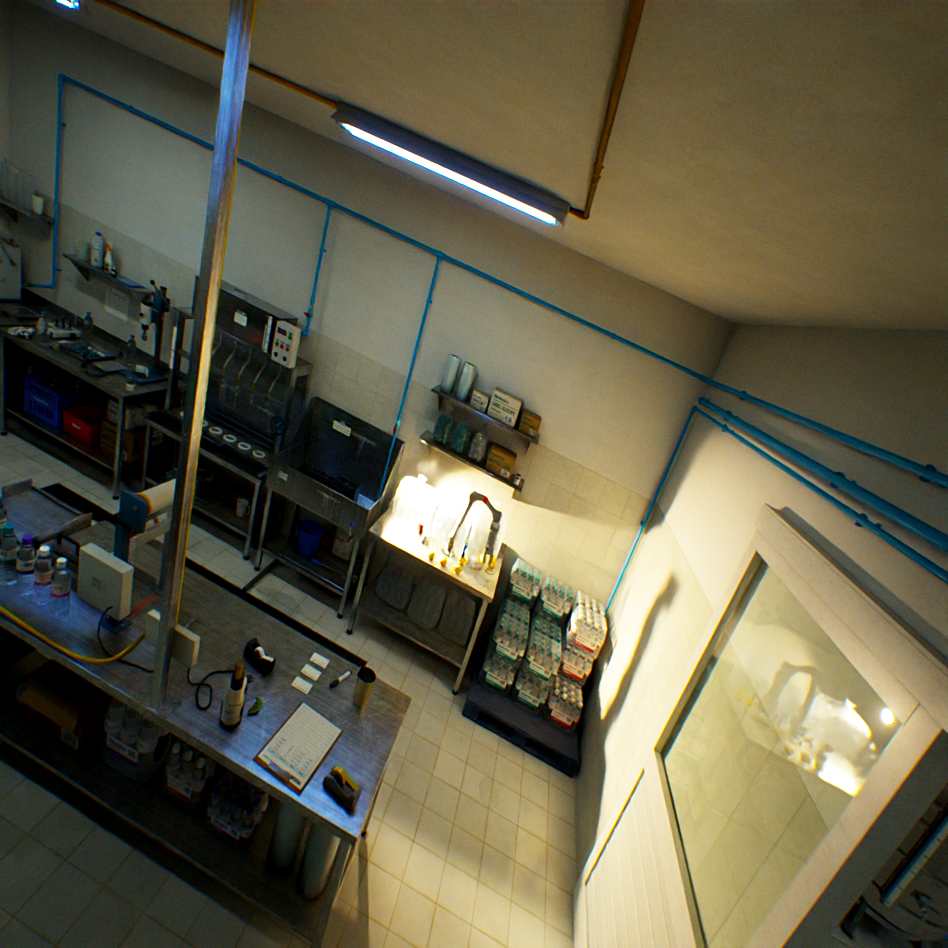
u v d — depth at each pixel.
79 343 4.152
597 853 2.625
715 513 2.686
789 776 1.544
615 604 3.942
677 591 2.840
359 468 4.205
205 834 2.113
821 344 2.187
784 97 0.786
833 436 1.785
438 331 3.801
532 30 0.935
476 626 3.538
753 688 1.865
